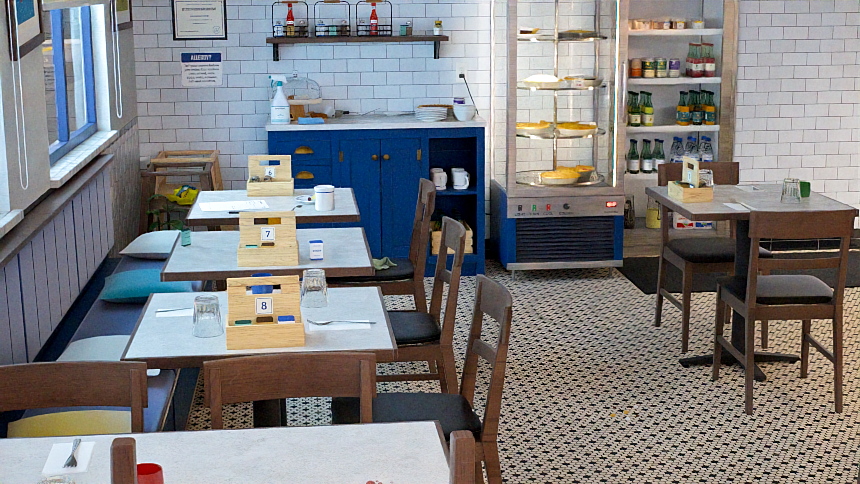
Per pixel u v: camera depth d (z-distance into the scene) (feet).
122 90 22.457
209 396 9.749
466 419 11.874
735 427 15.932
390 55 24.704
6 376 9.672
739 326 18.336
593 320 21.013
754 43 25.358
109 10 21.157
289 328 10.787
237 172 24.857
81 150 18.471
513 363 18.682
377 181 23.567
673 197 18.048
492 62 24.798
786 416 16.318
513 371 18.298
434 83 24.893
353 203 17.857
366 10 24.492
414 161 23.561
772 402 16.863
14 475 8.037
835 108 25.782
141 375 9.725
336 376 9.949
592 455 15.032
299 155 23.332
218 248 14.892
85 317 15.484
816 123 25.805
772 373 18.104
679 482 14.202
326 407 16.813
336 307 12.136
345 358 9.927
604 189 23.396
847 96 25.758
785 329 20.375
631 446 15.312
